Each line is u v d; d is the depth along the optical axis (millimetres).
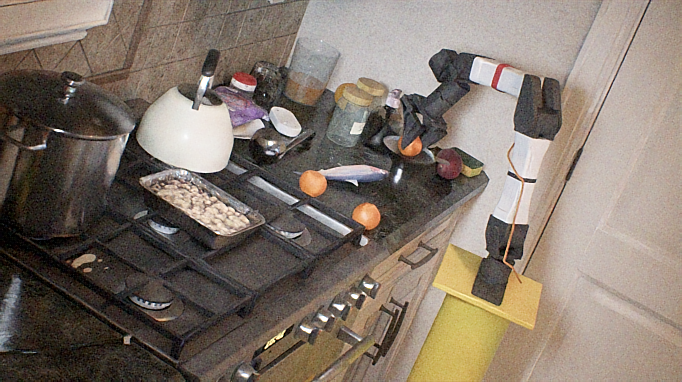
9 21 1546
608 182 3046
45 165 1937
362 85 3041
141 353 1863
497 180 3174
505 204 2661
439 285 2621
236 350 1955
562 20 3013
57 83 2014
